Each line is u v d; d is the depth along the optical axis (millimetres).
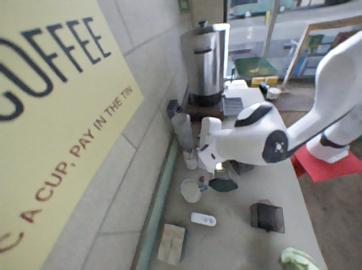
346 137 425
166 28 482
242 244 340
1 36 87
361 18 660
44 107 126
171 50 551
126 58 265
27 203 108
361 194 842
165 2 458
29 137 113
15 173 100
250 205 409
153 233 382
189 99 830
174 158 593
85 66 173
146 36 339
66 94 150
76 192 163
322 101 235
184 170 570
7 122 95
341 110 204
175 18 592
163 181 462
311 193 975
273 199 401
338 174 486
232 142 254
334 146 479
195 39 455
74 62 156
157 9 394
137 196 321
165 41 478
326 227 784
